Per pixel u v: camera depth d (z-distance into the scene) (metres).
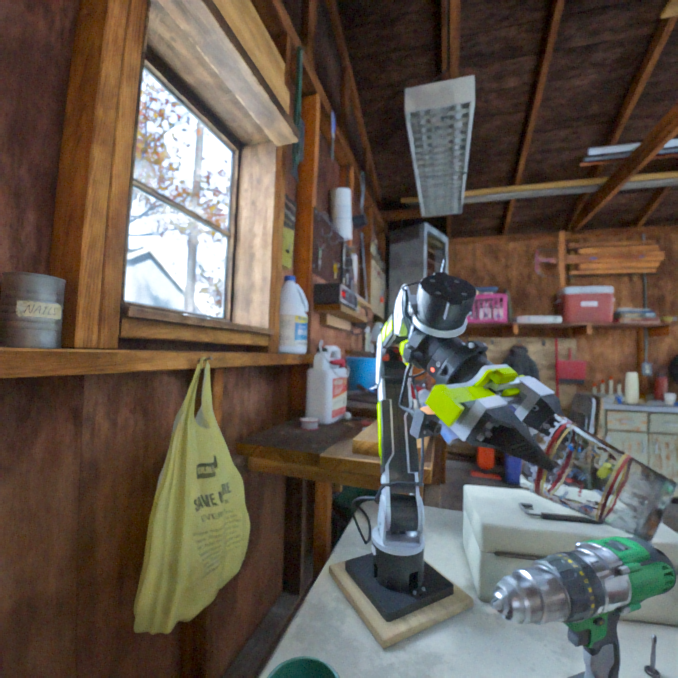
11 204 0.500
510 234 3.451
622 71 1.985
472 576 0.602
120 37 0.575
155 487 0.777
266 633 1.188
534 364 3.120
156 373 0.779
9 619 0.495
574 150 2.534
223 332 0.881
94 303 0.549
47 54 0.536
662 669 0.414
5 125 0.487
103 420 0.654
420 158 2.099
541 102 2.239
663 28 1.702
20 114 0.505
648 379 3.006
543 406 0.343
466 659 0.438
